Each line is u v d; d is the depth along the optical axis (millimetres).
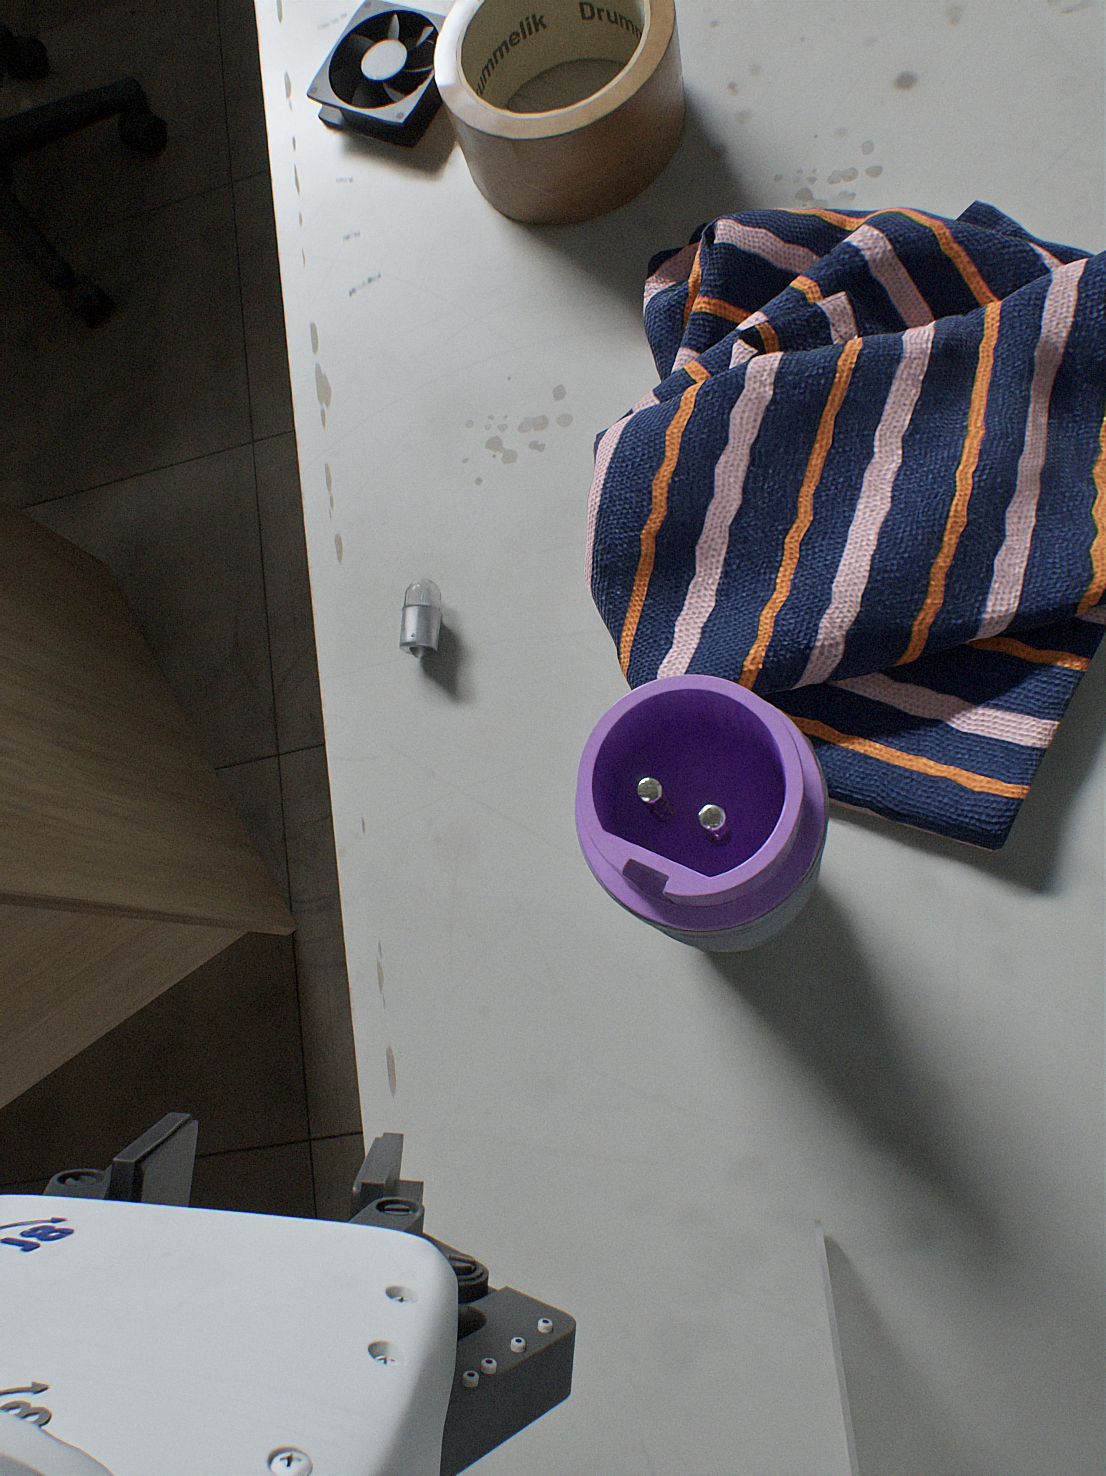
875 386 354
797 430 353
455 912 378
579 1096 351
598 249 438
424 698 403
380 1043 372
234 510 1366
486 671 400
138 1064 1196
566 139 399
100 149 1605
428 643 394
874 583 340
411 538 423
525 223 450
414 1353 144
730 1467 313
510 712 393
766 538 356
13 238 1447
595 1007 357
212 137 1553
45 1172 1189
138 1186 222
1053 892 332
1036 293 358
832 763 351
